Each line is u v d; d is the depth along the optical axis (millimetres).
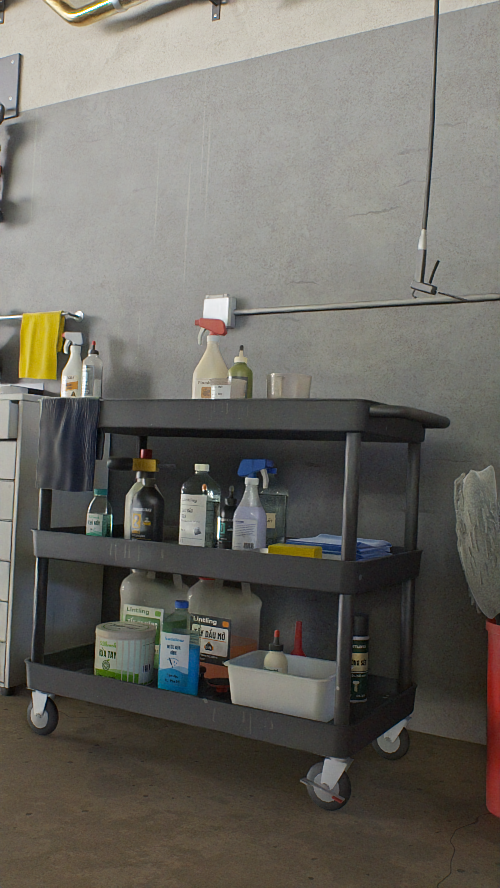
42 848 1518
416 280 2161
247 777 1915
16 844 1530
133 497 2117
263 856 1527
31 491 2519
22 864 1455
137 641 2075
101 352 2925
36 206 3107
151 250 2837
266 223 2622
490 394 2257
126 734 2180
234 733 1827
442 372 2325
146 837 1583
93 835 1581
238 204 2675
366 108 2472
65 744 2082
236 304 2663
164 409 1953
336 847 1577
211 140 2737
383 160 2439
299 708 1824
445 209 2341
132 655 2069
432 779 1956
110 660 2067
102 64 2980
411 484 2080
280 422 1804
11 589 2467
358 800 1809
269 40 2646
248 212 2656
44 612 2145
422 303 2348
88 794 1775
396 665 2353
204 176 2744
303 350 2539
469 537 1825
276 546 1895
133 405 1997
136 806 1724
